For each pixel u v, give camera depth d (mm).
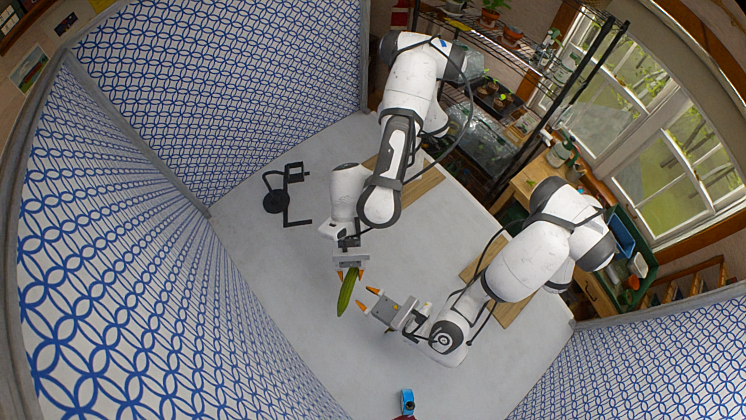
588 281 1222
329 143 1227
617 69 731
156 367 238
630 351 592
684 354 366
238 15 506
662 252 1018
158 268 392
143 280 321
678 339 416
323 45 805
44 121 164
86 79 314
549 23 786
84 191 251
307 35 724
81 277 187
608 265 1160
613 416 474
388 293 1048
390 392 955
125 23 291
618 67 717
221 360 406
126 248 316
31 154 135
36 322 104
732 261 544
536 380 965
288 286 1047
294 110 1023
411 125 492
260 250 1082
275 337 864
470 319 668
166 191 713
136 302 273
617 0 399
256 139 1019
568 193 419
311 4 608
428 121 789
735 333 217
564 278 658
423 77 465
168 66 500
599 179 1240
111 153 402
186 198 949
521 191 1279
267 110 928
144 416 173
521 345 1003
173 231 579
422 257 1088
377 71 2166
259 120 944
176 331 331
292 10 595
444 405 944
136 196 451
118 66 377
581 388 690
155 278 362
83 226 223
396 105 500
